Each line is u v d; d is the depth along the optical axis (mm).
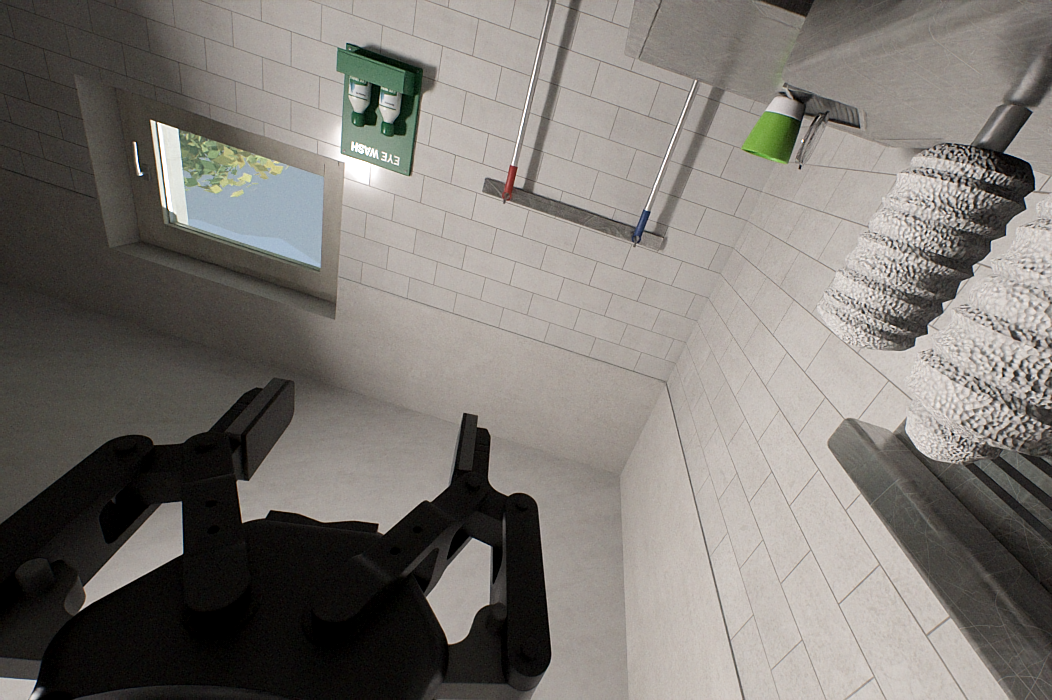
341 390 2026
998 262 161
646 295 1673
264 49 1440
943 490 339
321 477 1588
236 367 1953
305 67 1451
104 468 121
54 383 1600
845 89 268
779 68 565
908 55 189
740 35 491
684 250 1580
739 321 1315
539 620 120
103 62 1514
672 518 1344
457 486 152
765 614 808
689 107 1319
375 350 1925
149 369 1793
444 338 1859
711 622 969
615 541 1733
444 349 1883
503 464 1920
